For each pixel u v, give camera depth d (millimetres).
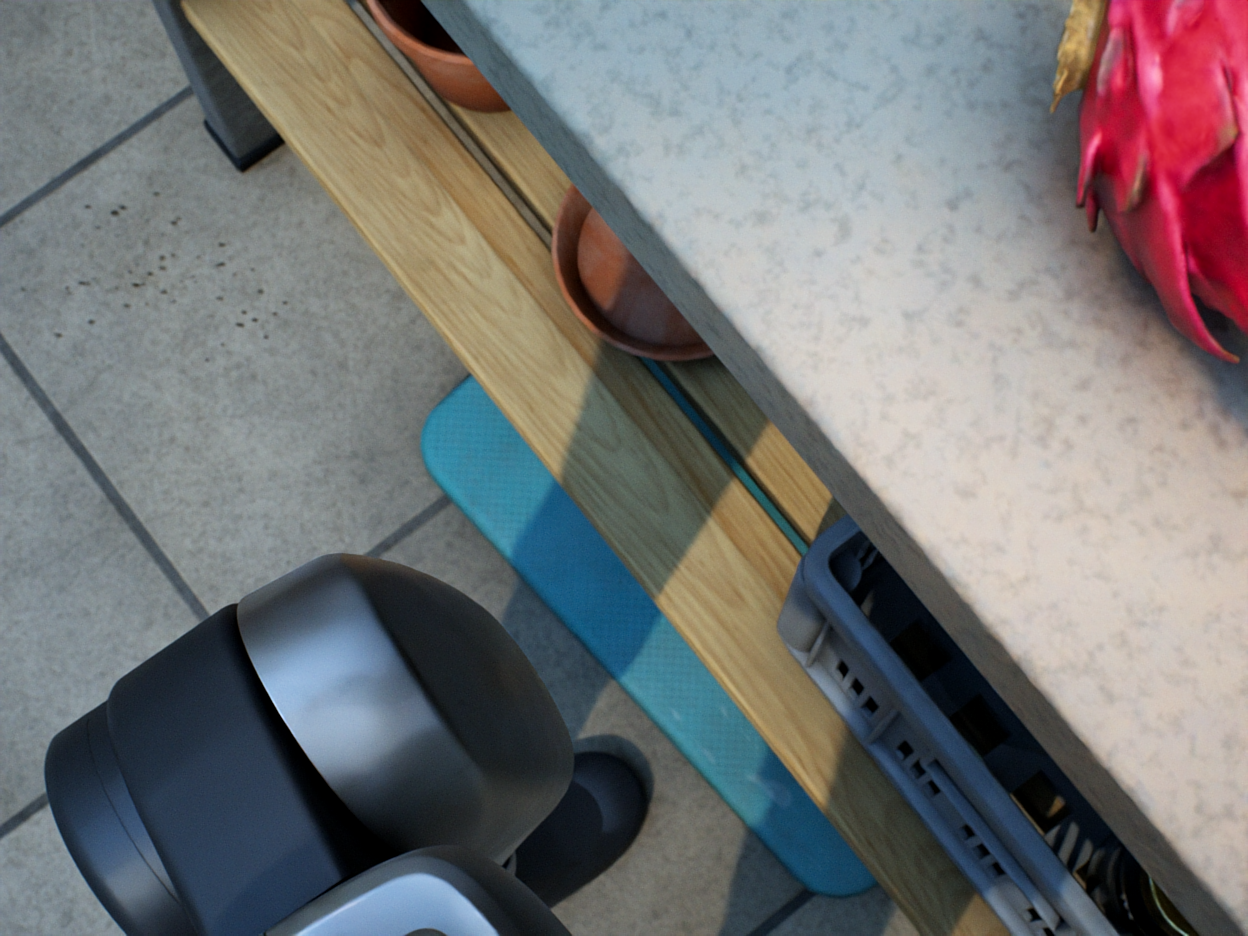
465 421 1275
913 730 926
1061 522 403
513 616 1273
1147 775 391
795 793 1218
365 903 479
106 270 1330
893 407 409
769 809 1216
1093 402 409
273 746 535
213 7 1132
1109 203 383
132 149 1351
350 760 546
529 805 628
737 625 1046
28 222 1338
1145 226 372
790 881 1233
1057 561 401
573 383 1078
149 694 557
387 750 550
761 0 431
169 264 1331
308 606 563
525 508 1261
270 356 1315
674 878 1233
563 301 1089
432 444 1271
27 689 1262
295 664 551
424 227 1100
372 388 1310
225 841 529
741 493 1063
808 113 425
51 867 1236
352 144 1112
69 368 1313
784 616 985
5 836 1240
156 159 1349
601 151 423
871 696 959
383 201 1103
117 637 1270
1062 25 429
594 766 1230
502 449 1271
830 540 882
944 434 407
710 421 1079
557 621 1272
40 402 1308
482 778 570
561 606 1247
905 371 411
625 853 1237
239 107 1275
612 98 425
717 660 1042
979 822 914
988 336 413
